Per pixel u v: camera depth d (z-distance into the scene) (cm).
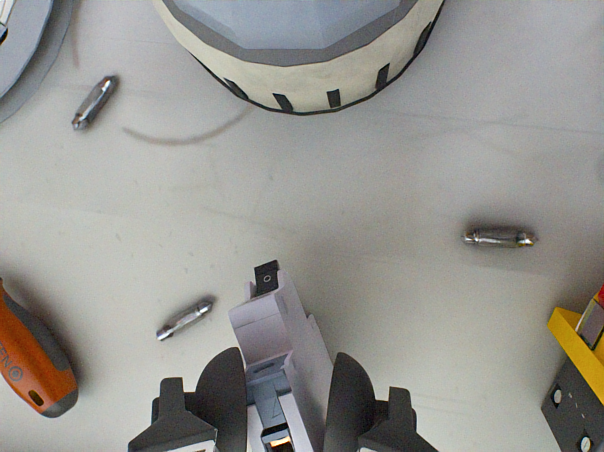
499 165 20.7
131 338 22.9
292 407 13.0
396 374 21.4
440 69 20.9
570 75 20.3
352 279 21.5
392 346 21.4
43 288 23.4
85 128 23.1
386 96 21.2
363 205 21.4
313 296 21.8
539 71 20.4
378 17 15.0
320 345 20.4
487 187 20.7
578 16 20.2
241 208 22.1
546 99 20.4
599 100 20.1
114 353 23.0
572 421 17.8
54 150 23.3
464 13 20.8
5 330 21.2
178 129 22.5
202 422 10.9
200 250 22.4
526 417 20.7
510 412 20.8
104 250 23.0
